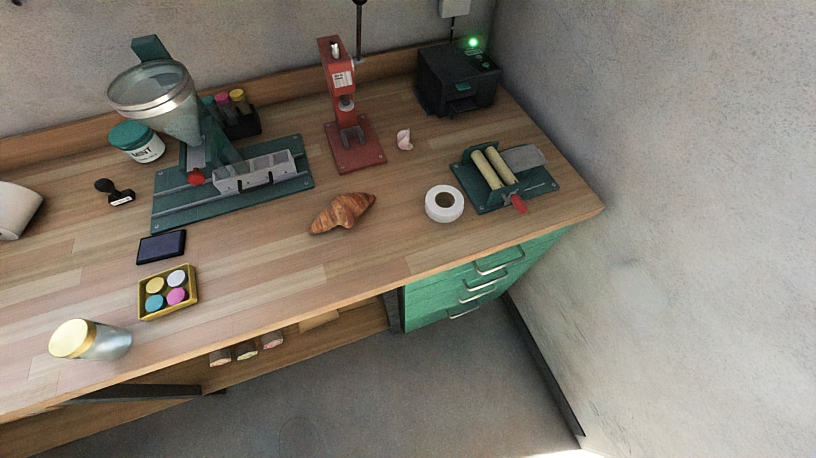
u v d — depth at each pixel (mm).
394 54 830
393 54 829
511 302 1351
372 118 794
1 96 589
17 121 637
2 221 556
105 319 518
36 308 526
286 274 568
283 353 1146
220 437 1149
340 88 573
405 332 1274
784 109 358
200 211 631
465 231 619
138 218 630
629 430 838
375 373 1281
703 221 495
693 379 598
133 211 639
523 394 1240
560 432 1167
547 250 976
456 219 634
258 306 536
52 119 662
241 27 657
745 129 403
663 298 614
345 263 581
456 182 684
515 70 841
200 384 1083
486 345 1343
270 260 582
